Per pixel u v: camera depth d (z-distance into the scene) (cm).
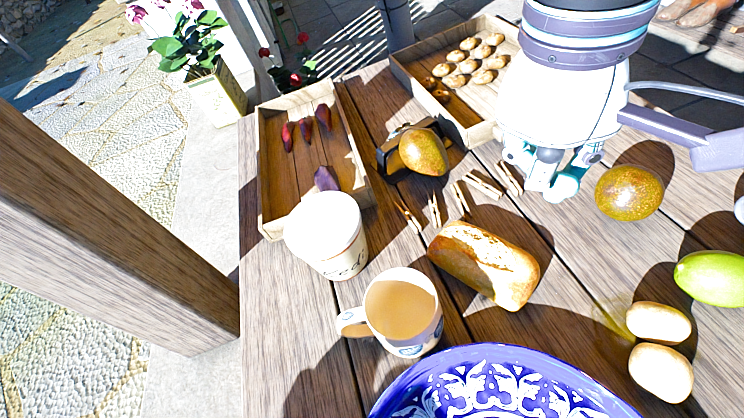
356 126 74.6
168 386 63.9
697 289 34.9
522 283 40.1
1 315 179.3
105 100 344.7
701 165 16.4
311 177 66.3
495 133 58.7
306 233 45.2
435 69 76.7
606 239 44.5
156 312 52.8
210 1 128.1
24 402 141.6
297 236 45.2
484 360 37.8
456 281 46.1
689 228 42.7
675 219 43.9
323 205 47.7
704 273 34.2
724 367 33.4
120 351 145.6
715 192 44.7
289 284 52.6
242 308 52.0
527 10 17.3
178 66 105.2
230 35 137.9
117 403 130.7
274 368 44.8
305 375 43.2
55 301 45.2
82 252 40.8
